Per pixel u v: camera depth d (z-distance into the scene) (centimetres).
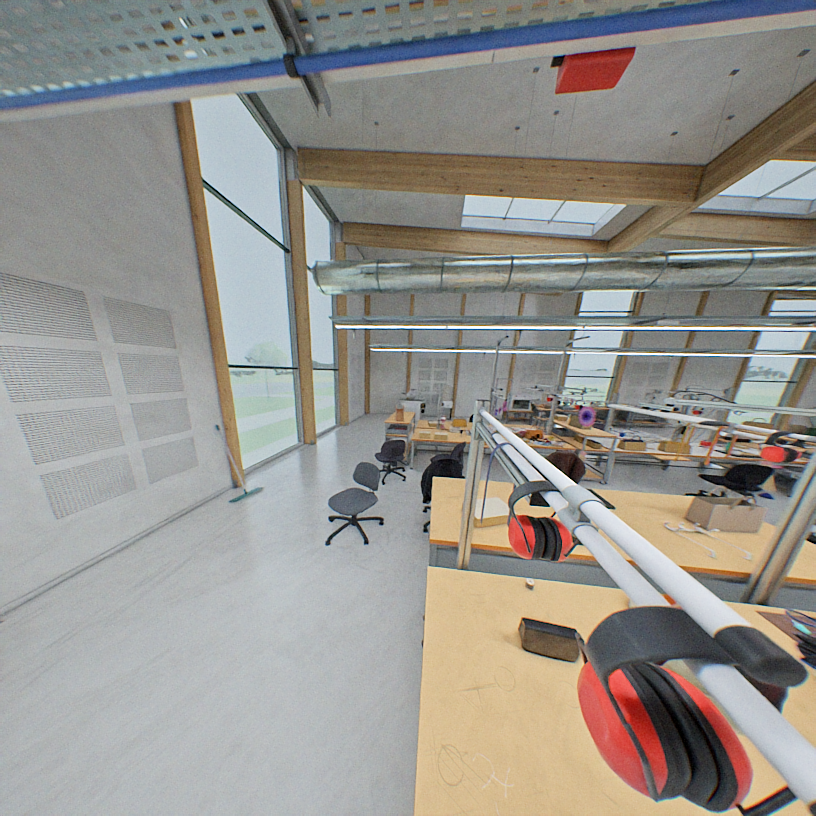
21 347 159.2
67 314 177.4
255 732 110.9
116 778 97.6
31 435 165.6
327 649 144.7
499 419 910.9
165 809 91.0
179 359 256.1
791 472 331.1
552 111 304.5
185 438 268.5
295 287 462.5
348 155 398.6
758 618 112.4
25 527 166.0
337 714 117.4
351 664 137.6
